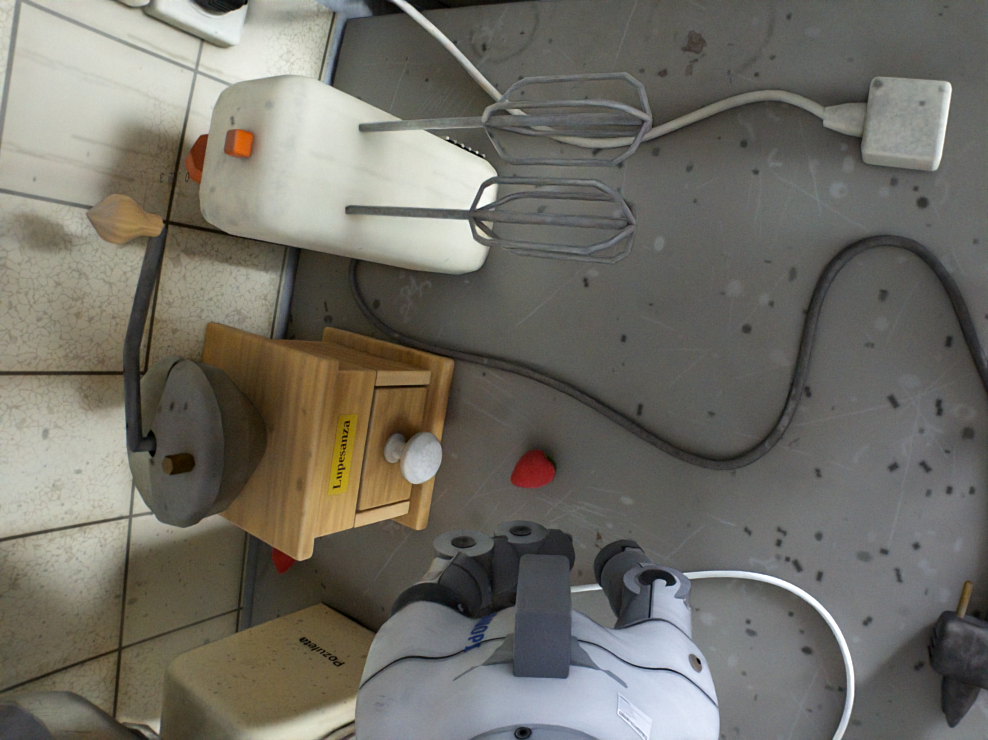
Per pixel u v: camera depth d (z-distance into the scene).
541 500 0.421
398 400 0.422
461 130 0.459
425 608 0.190
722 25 0.372
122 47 0.373
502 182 0.259
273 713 0.356
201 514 0.323
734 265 0.367
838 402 0.339
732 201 0.368
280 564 0.503
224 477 0.323
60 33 0.342
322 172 0.298
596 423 0.404
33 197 0.349
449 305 0.459
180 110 0.416
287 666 0.405
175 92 0.410
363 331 0.496
